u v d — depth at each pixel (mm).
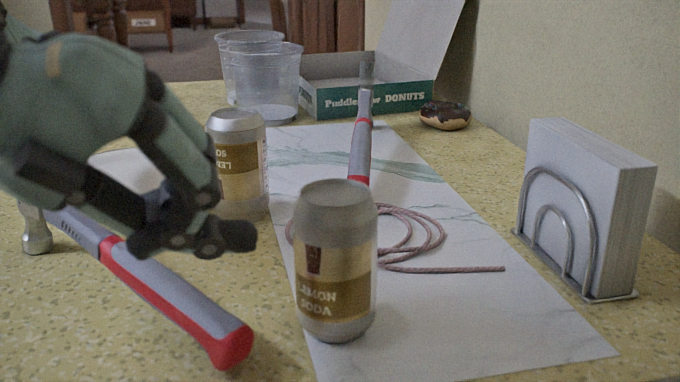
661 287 575
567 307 545
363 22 1822
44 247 637
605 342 499
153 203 425
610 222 521
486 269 599
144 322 528
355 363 476
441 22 1126
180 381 459
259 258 629
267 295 566
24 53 319
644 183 513
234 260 625
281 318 532
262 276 596
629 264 543
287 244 655
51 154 322
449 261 620
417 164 873
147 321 529
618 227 525
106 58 325
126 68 332
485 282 583
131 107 328
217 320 455
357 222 454
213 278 593
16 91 311
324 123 1059
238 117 676
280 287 578
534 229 633
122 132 330
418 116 1096
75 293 570
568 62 833
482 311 539
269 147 943
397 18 1299
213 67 5066
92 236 542
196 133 392
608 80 754
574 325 520
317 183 495
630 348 493
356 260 464
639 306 547
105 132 328
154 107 342
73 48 318
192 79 4668
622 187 510
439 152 921
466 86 1162
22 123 315
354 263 465
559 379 459
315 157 901
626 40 716
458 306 547
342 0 2715
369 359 480
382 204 726
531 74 929
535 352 487
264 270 607
